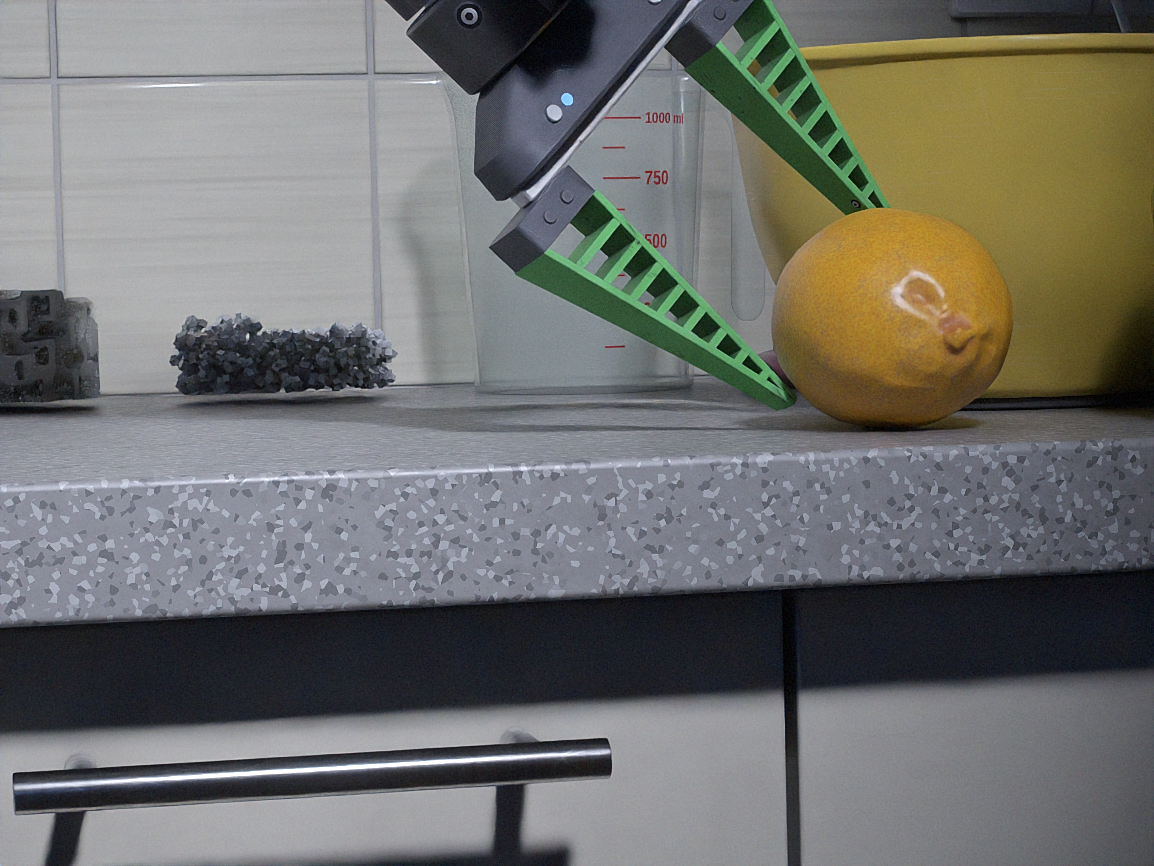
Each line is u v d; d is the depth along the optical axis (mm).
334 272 1424
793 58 977
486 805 867
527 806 870
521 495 824
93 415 1214
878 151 1018
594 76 933
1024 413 1025
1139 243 1018
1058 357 1034
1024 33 1493
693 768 880
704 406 1146
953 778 898
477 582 823
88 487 799
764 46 970
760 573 840
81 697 841
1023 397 1047
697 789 881
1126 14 1497
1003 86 998
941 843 898
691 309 944
